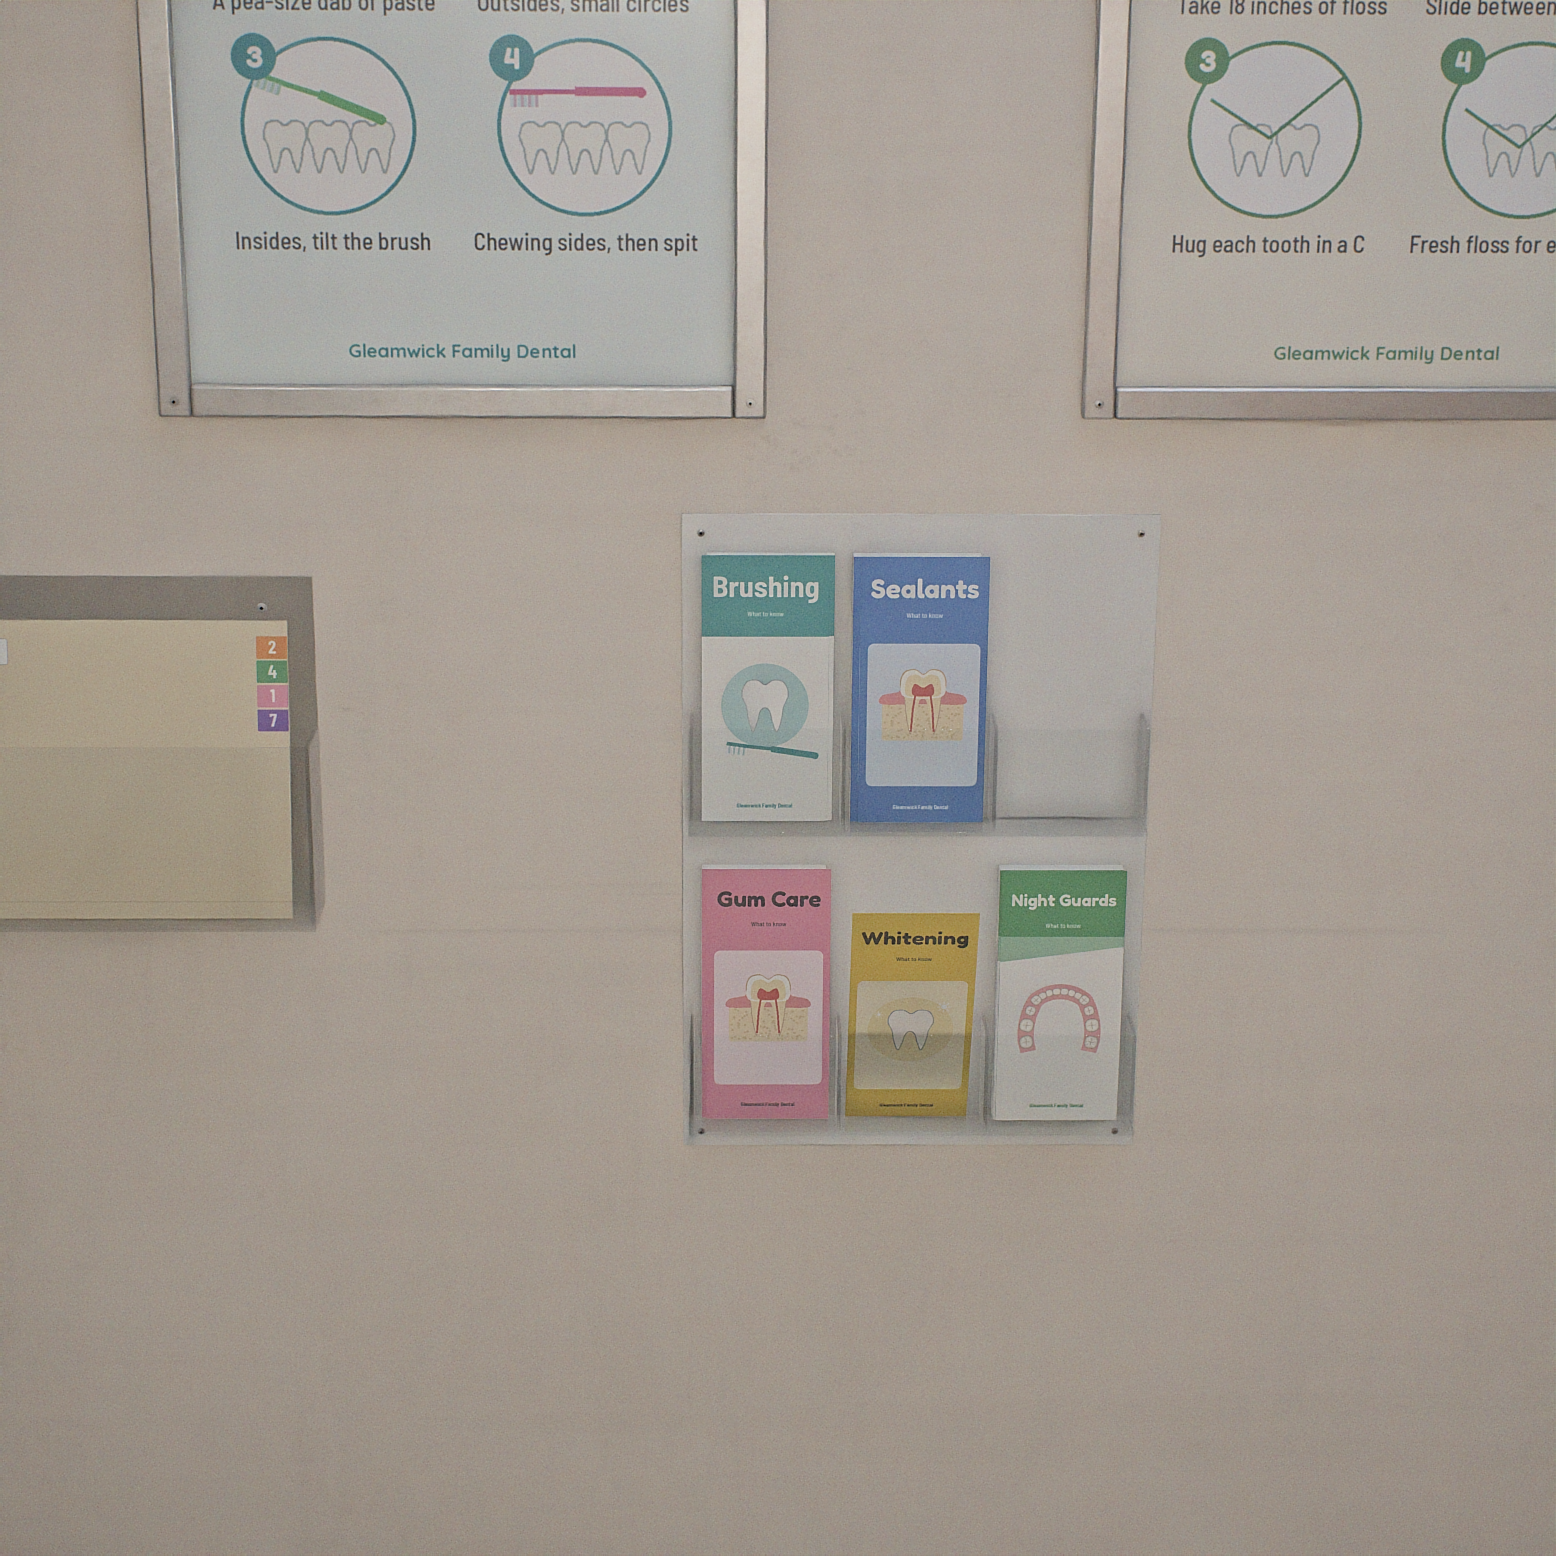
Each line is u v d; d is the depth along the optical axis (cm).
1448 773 244.7
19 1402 259.9
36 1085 251.1
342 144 228.0
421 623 239.7
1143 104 228.0
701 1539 264.9
